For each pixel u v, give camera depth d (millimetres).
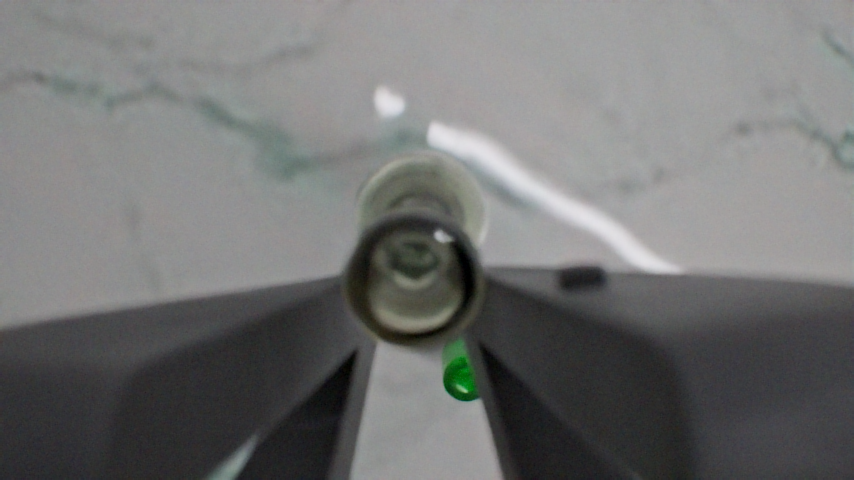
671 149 317
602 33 308
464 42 307
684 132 316
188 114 308
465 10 305
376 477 338
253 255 319
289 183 315
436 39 307
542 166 317
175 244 317
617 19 307
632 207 321
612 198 320
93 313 51
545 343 52
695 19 308
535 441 72
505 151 315
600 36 308
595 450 71
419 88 310
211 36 303
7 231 313
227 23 302
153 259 318
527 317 57
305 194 315
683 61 311
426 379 330
